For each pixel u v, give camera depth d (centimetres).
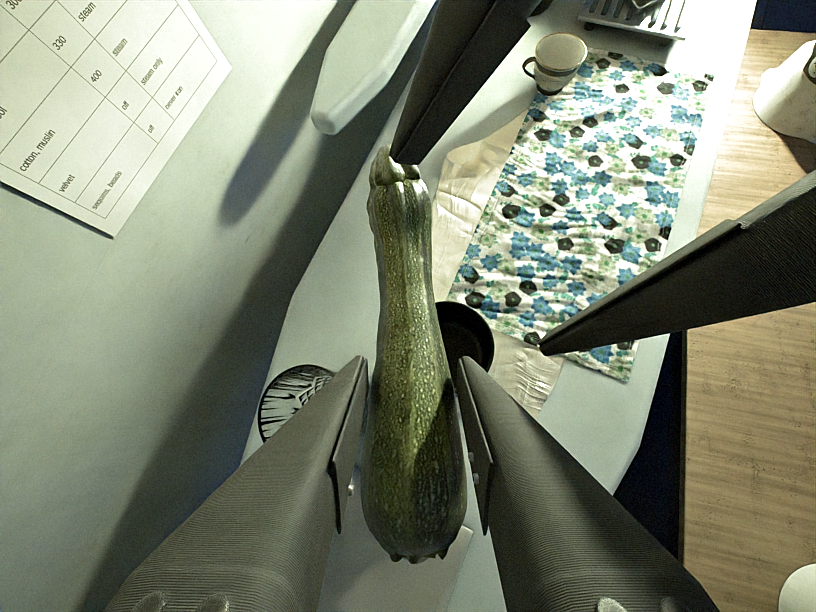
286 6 40.8
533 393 38.7
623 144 46.1
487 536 35.4
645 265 41.3
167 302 40.9
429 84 11.3
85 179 28.6
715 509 49.9
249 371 62.5
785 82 61.9
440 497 10.9
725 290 7.9
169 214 37.0
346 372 12.2
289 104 47.2
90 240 30.9
